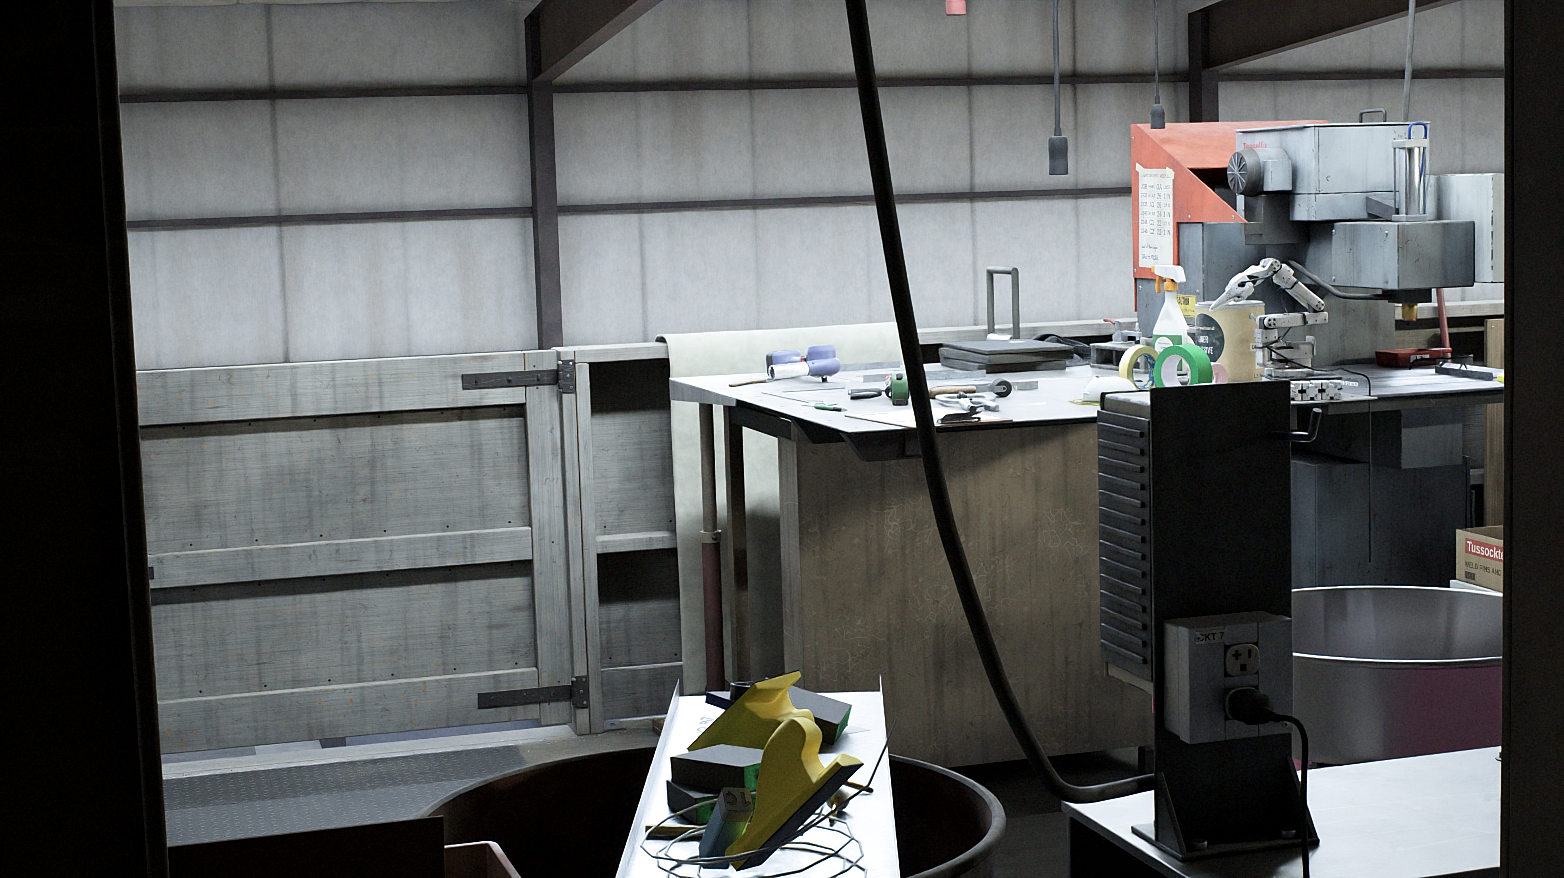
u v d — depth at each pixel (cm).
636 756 237.1
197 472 574.5
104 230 54.2
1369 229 547.1
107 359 54.5
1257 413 197.3
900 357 618.9
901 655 521.4
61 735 55.1
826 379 549.1
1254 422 197.3
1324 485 558.6
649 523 618.3
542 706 603.6
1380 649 316.5
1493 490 679.0
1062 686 534.1
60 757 55.2
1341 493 560.2
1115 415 202.5
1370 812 207.2
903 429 437.5
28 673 54.7
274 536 581.8
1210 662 192.3
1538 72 63.8
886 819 206.9
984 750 529.9
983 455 522.3
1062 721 535.0
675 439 603.9
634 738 601.1
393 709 592.1
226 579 576.3
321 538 585.3
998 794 533.6
